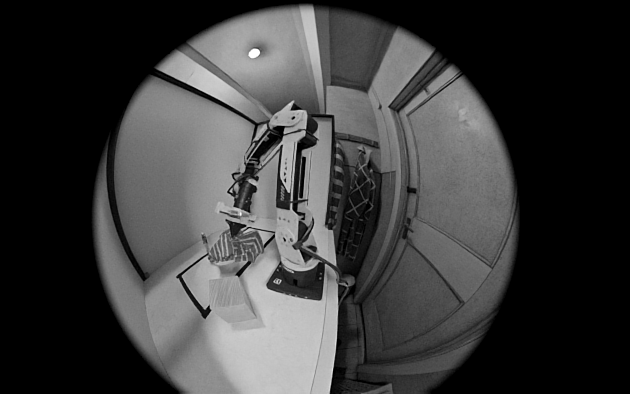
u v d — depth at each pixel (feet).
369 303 2.279
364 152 2.308
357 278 3.536
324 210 2.238
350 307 2.748
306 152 0.698
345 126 2.332
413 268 1.153
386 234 2.203
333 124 1.596
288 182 0.612
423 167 0.929
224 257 0.831
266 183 2.289
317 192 2.159
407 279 1.213
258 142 0.703
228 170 1.610
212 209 1.408
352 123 2.234
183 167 0.573
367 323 1.710
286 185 0.625
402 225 1.825
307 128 0.546
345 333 1.684
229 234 1.106
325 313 0.560
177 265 0.452
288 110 0.489
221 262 0.738
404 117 0.754
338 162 2.477
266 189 2.330
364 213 2.760
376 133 2.157
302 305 0.627
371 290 2.511
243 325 0.343
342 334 1.668
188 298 0.255
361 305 2.727
